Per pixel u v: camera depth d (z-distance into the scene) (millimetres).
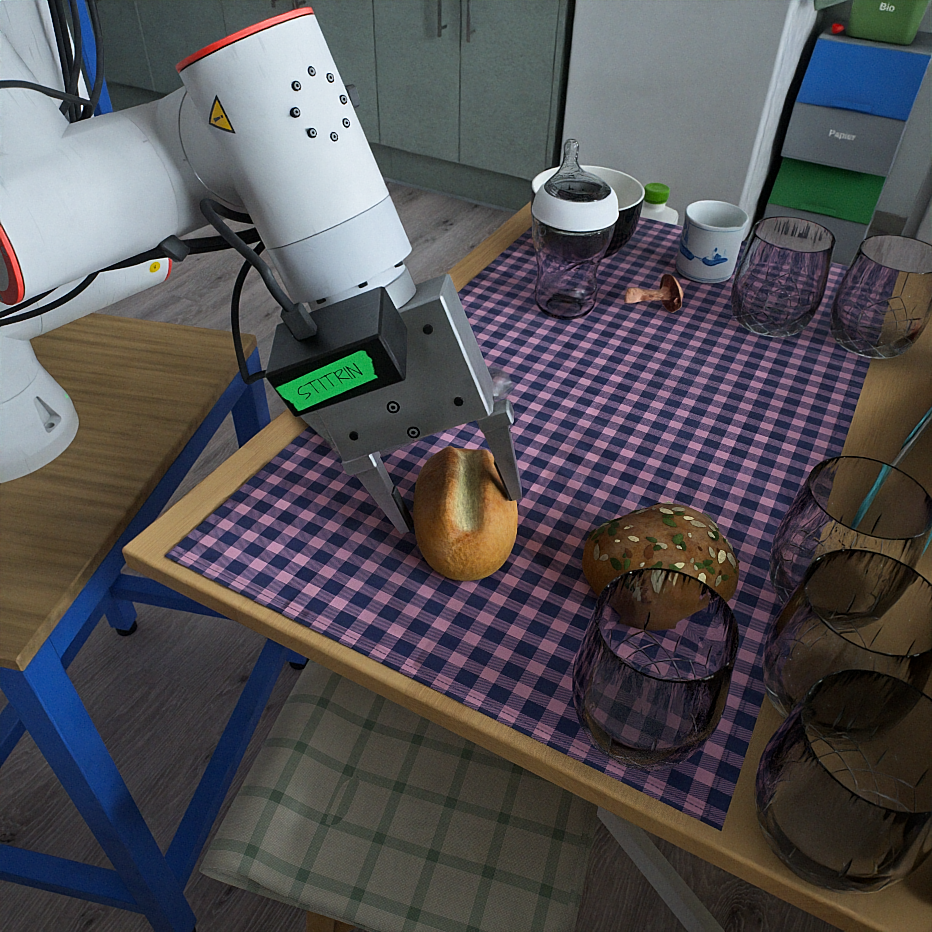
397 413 515
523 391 728
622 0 2097
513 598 554
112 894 986
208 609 1320
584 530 602
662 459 663
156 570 573
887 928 405
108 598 1337
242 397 1000
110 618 1396
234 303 532
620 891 1130
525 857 711
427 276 2386
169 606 1338
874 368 765
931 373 761
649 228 972
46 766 1248
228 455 1786
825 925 1103
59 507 755
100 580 732
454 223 2645
